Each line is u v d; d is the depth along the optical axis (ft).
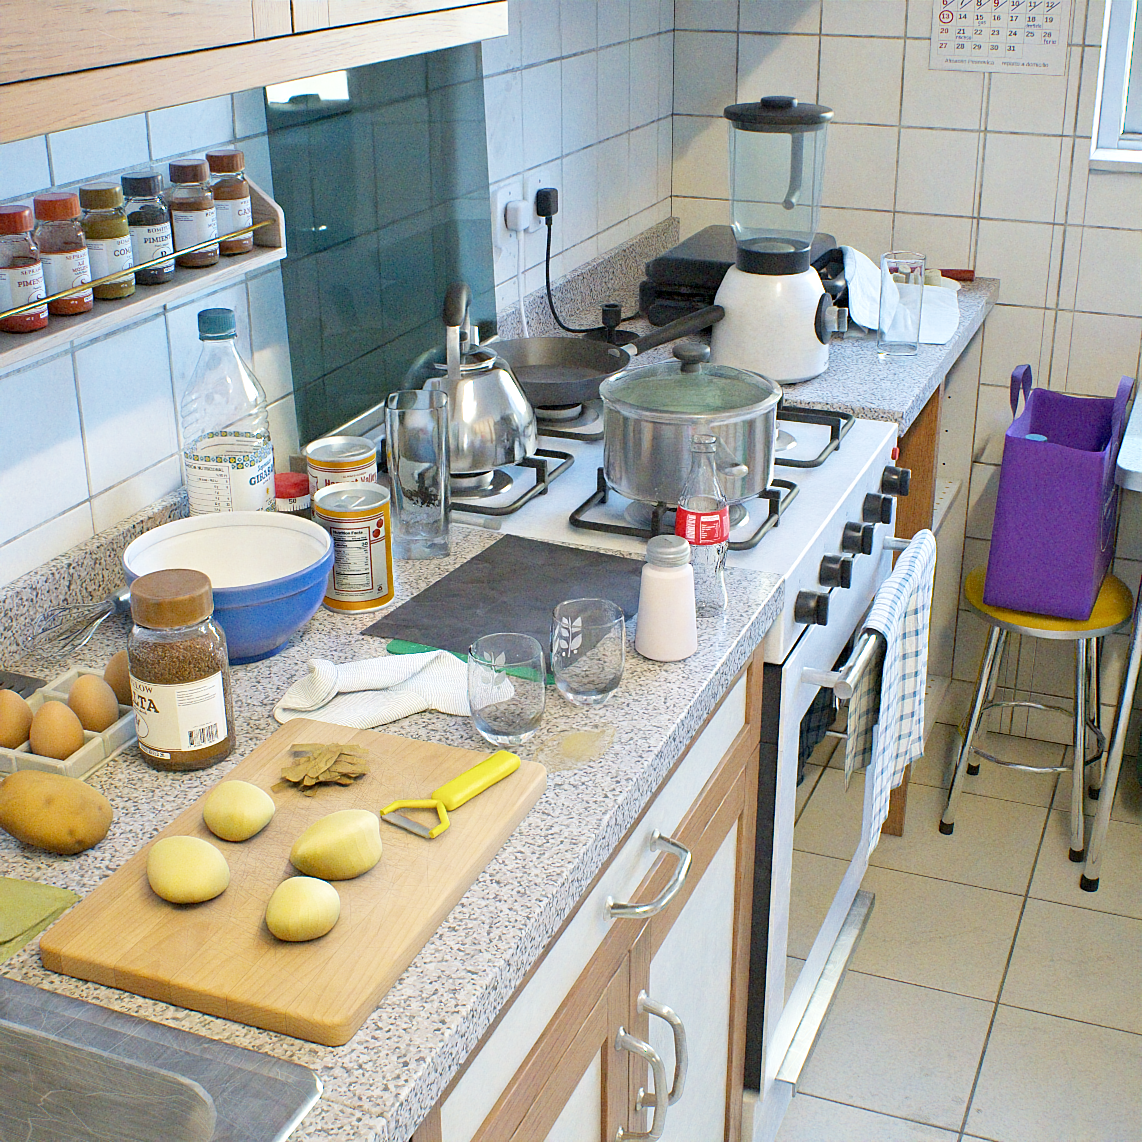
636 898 4.654
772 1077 6.510
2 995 3.414
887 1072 7.569
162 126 5.290
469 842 3.854
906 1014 7.957
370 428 6.910
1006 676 10.395
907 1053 7.691
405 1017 3.364
